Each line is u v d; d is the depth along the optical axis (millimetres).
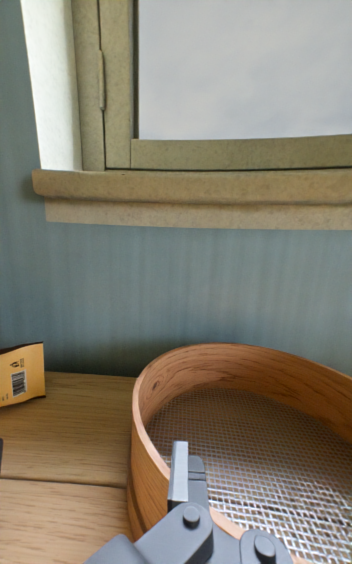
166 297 353
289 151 415
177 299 352
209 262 336
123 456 234
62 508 193
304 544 180
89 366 389
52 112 354
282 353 293
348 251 318
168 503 81
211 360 313
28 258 358
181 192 293
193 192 292
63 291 365
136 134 457
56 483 210
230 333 356
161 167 437
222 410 282
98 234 342
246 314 347
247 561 62
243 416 274
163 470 140
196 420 282
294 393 292
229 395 326
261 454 244
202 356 308
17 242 355
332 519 197
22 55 305
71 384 341
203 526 71
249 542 67
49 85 347
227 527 116
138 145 433
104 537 176
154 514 150
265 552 63
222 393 313
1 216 349
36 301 372
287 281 333
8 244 357
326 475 215
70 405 300
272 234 321
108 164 444
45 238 350
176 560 62
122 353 379
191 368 305
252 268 333
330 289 330
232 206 319
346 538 174
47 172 303
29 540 175
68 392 324
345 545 182
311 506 191
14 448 242
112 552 59
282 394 301
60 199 337
